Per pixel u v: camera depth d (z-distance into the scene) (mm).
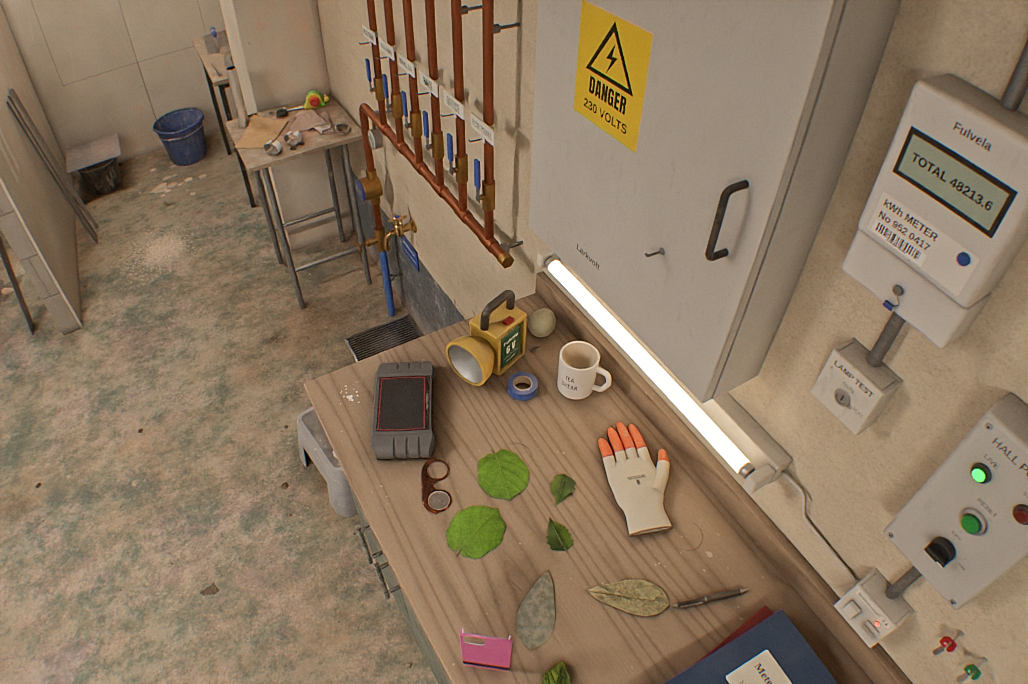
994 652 709
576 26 865
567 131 993
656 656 976
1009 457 571
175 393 2493
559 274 1294
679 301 904
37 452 2278
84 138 3534
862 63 593
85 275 3008
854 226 726
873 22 558
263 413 2431
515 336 1353
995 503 600
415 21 1630
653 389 1278
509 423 1296
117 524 2085
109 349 2658
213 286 2934
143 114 3644
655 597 1042
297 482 2225
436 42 1426
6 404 2438
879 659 896
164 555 2015
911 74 584
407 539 1122
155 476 2225
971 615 732
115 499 2153
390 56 1644
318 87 2620
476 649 903
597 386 1325
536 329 1417
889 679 885
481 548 1107
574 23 866
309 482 2226
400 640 1852
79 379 2538
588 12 829
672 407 1242
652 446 1256
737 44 635
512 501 1175
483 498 1180
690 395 1111
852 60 582
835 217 747
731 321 819
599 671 962
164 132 3476
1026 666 665
